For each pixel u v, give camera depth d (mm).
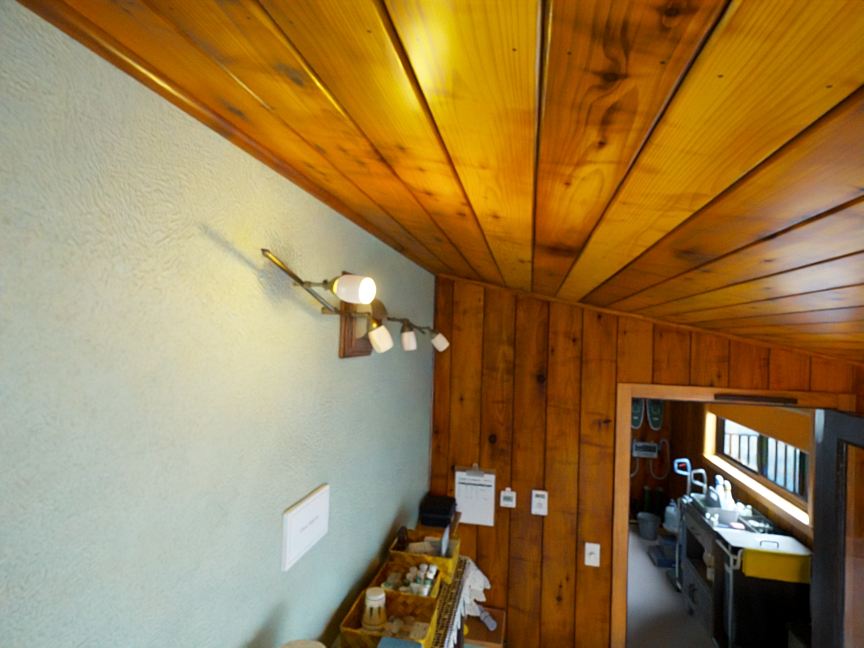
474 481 2642
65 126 559
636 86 435
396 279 1938
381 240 1711
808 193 576
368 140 757
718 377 2407
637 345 2486
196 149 774
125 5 506
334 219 1314
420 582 1611
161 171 703
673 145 531
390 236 1723
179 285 744
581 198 790
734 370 2392
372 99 592
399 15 410
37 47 526
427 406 2614
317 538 1238
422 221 1304
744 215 697
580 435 2539
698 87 415
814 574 2432
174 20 513
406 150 751
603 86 447
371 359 1656
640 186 676
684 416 5786
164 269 713
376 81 542
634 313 2447
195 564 801
